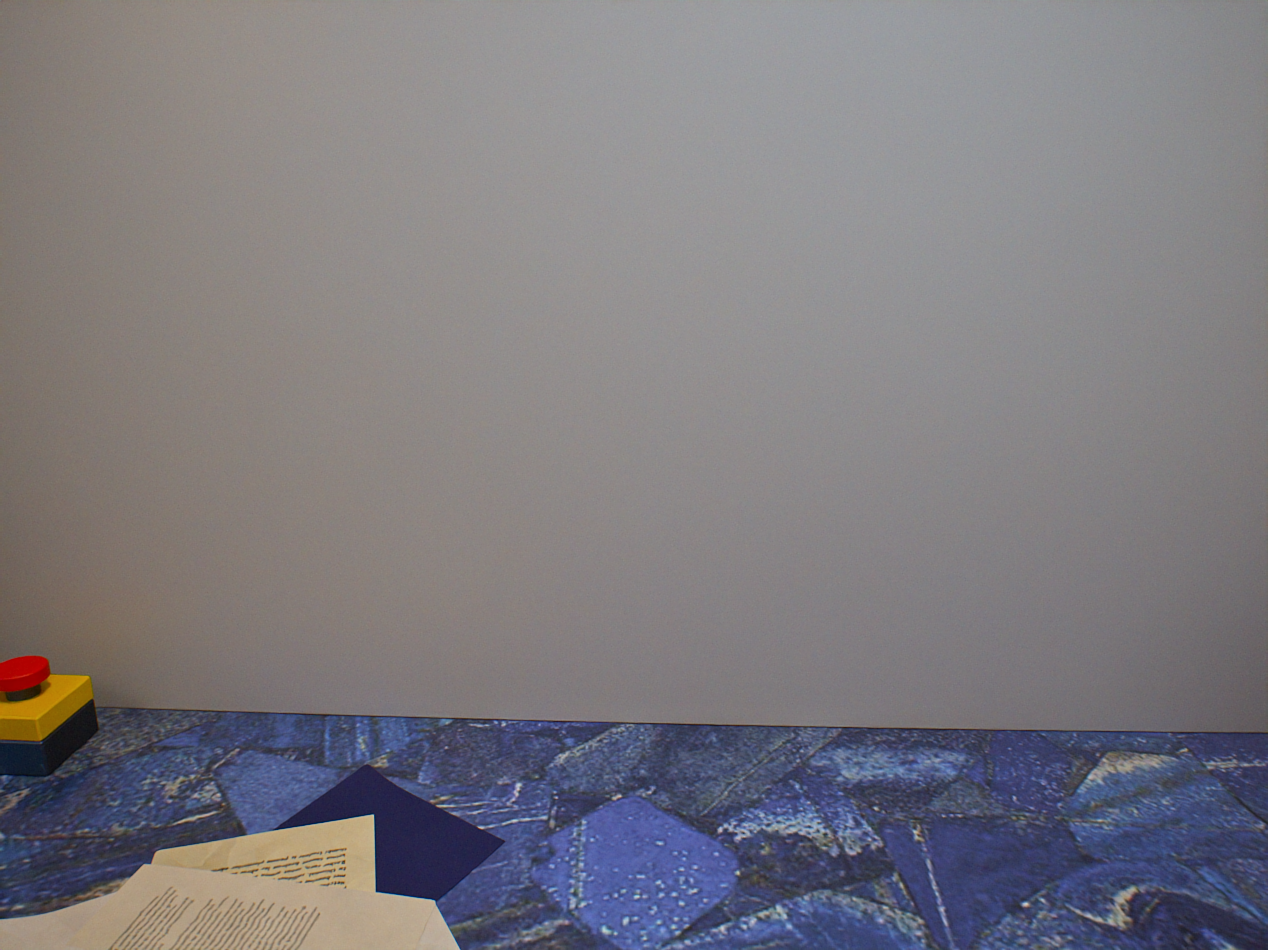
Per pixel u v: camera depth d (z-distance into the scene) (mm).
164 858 556
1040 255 647
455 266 639
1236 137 626
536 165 621
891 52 605
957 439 686
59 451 670
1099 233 644
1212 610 734
